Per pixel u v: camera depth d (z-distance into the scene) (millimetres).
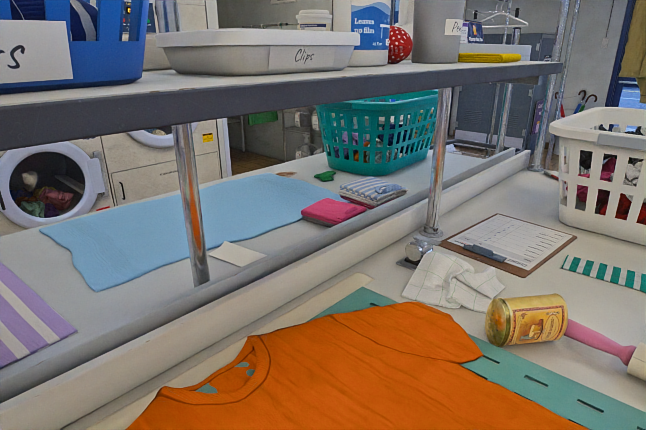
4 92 247
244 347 661
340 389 566
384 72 429
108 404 580
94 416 560
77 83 274
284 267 806
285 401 546
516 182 1543
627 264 950
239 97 293
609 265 940
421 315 722
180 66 424
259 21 5053
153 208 1296
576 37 5423
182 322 644
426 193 1263
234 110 293
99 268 936
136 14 317
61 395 528
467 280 846
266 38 369
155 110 251
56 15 247
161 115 255
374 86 402
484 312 780
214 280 761
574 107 5673
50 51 252
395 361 621
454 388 569
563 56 5588
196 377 625
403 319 715
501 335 659
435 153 1029
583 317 763
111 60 283
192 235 744
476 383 577
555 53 1525
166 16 609
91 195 2999
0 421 480
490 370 607
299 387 571
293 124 5156
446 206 1244
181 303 706
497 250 1014
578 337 674
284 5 4705
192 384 613
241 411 531
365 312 742
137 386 610
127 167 3181
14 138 202
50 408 521
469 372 597
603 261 965
